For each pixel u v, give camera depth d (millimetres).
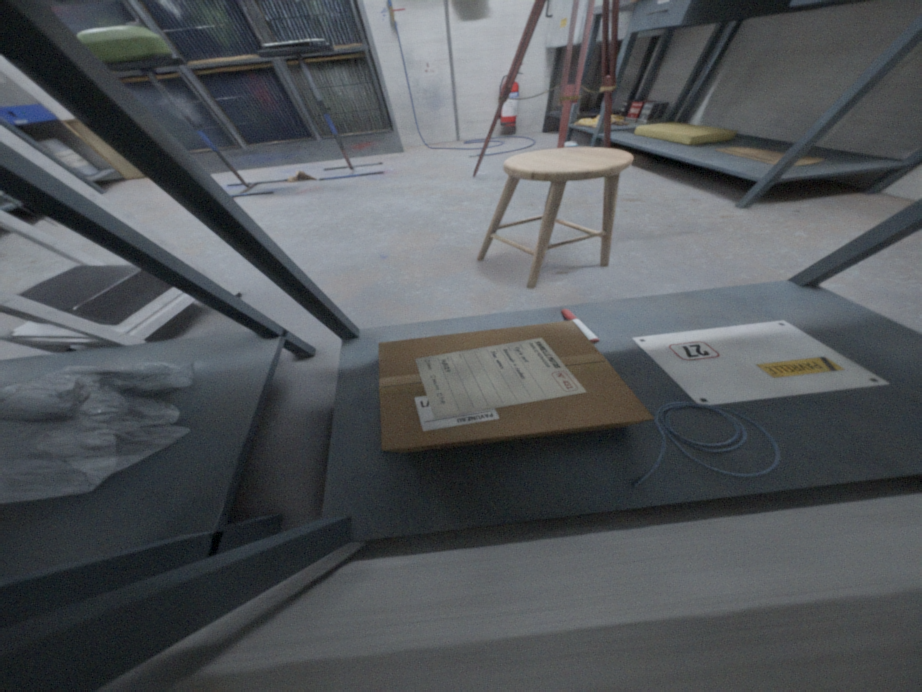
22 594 225
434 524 371
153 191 2377
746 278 907
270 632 212
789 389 469
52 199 324
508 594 228
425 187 1865
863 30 1199
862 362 496
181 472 450
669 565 246
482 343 486
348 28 1936
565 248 1138
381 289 1028
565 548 321
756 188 1189
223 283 996
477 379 430
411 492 402
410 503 391
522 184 1753
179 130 2347
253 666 174
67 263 1424
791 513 351
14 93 2126
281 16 1854
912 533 252
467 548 365
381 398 420
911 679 115
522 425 372
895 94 1170
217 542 385
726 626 160
